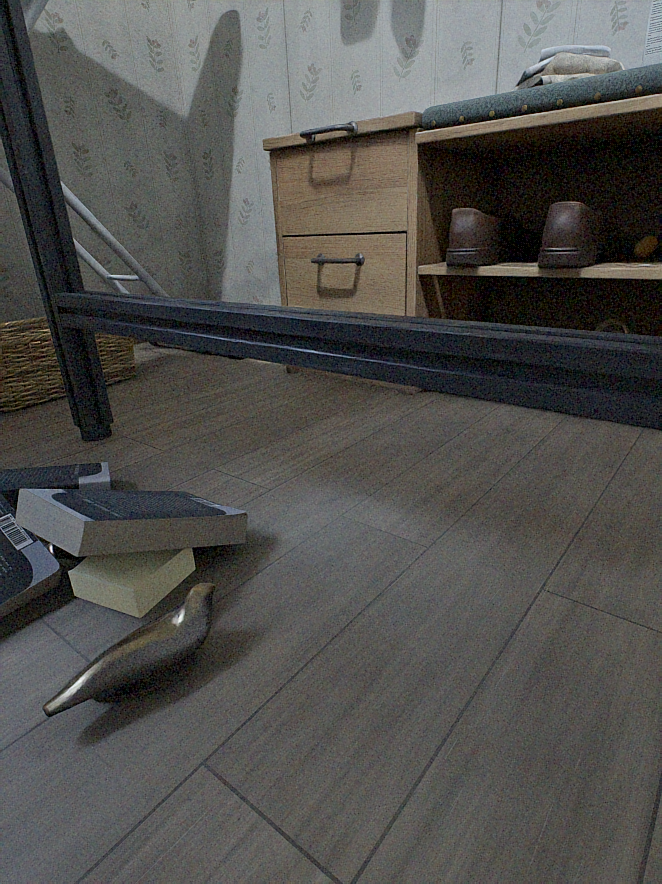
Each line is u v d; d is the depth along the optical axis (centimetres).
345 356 41.9
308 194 95.2
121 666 33.9
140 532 41.8
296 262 102.2
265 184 140.2
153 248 150.8
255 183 142.2
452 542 51.1
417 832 26.9
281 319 45.0
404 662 37.4
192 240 160.3
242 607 43.5
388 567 47.8
